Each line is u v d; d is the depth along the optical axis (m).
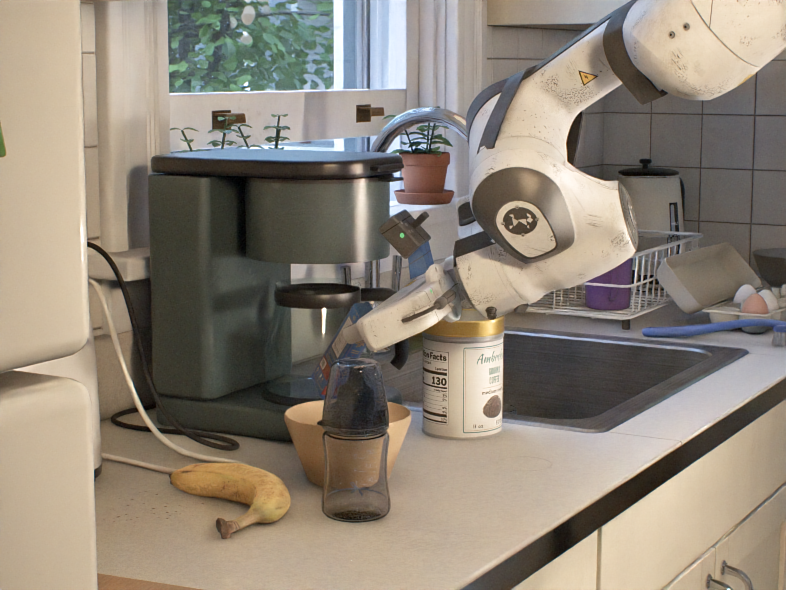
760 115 2.983
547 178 1.408
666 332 2.343
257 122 2.144
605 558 1.640
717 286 2.613
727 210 3.039
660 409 1.859
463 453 1.646
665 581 1.825
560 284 1.491
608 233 1.449
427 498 1.474
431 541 1.340
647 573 1.765
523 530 1.372
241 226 1.765
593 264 1.470
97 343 1.776
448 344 1.691
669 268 2.439
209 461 1.606
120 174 1.790
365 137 2.593
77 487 0.634
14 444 0.599
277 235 1.673
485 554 1.304
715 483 1.973
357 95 2.376
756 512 2.157
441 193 2.420
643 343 2.291
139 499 1.469
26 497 0.607
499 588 1.296
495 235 1.438
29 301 0.600
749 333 2.392
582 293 2.591
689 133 3.057
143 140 1.827
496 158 1.422
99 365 1.782
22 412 0.604
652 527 1.768
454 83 2.525
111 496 1.479
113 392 1.808
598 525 1.490
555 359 2.360
